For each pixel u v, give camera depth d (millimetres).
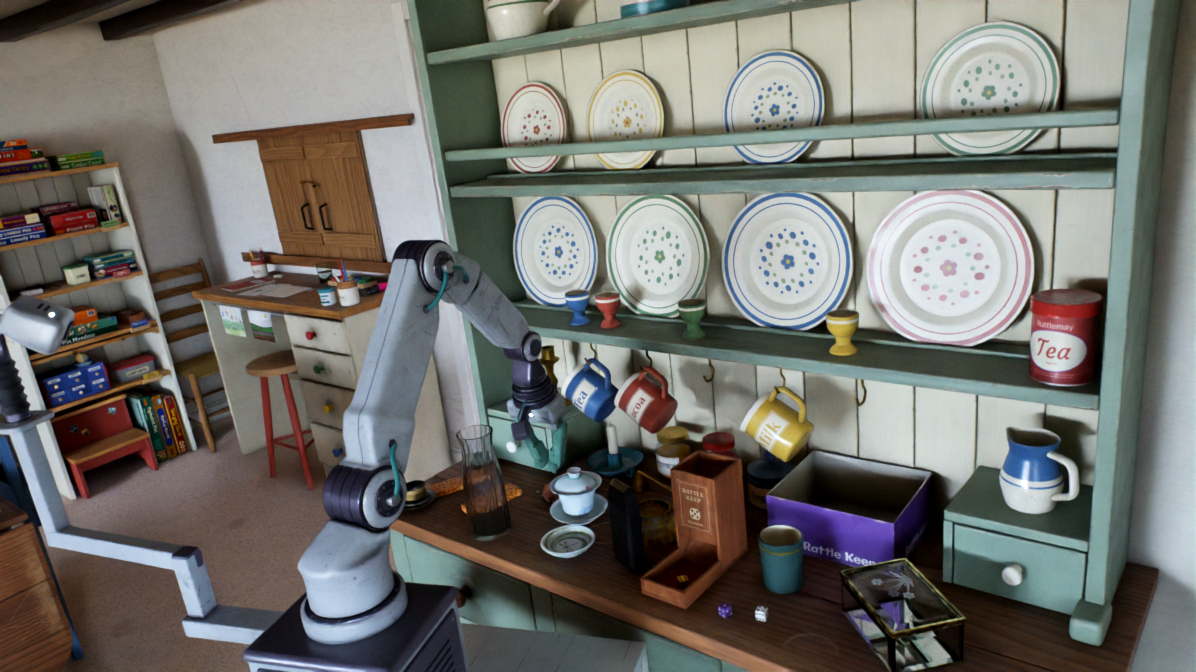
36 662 2311
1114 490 1084
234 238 4678
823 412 1519
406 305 1042
